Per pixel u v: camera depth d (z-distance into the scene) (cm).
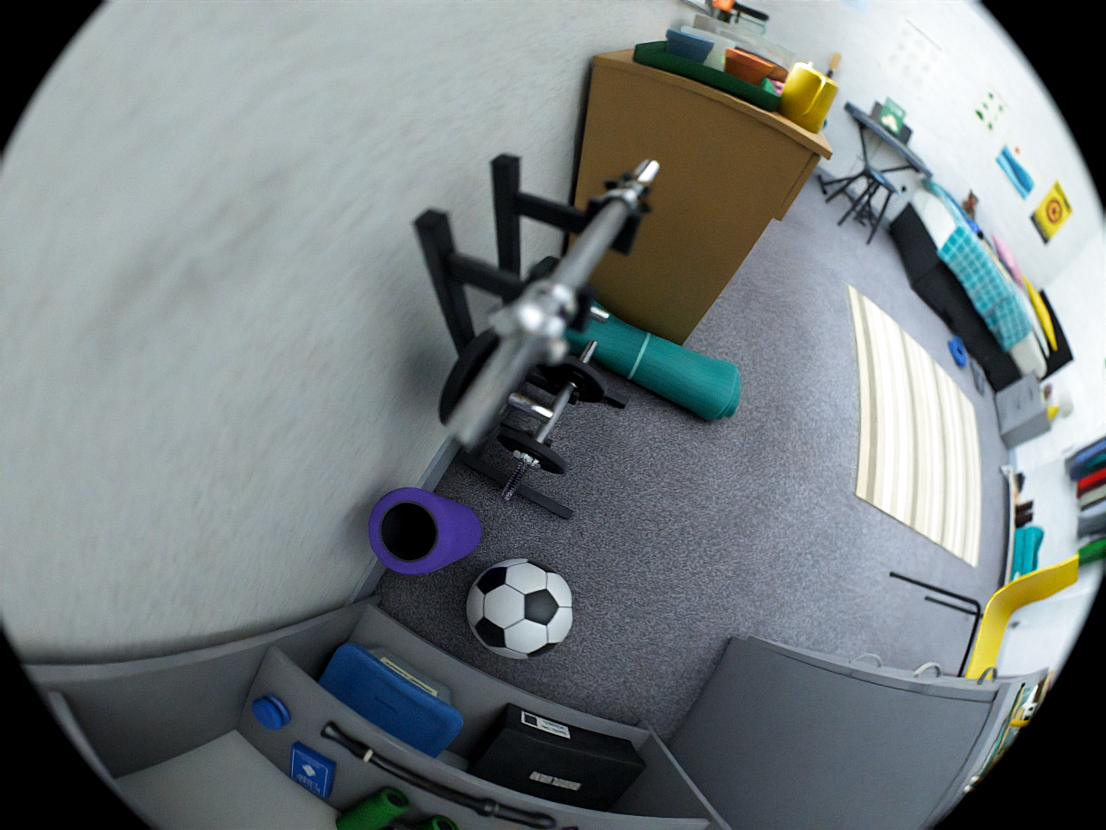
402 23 13.8
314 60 11.2
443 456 73.6
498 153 37.5
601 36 36.4
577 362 68.5
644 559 73.1
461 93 25.1
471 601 54.2
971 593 51.0
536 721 46.5
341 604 55.2
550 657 62.7
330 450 36.6
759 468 82.9
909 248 134.0
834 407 92.0
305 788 15.3
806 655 38.2
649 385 85.5
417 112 22.5
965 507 72.0
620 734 47.4
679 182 51.5
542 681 59.9
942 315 130.3
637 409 88.8
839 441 86.8
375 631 55.7
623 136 48.6
